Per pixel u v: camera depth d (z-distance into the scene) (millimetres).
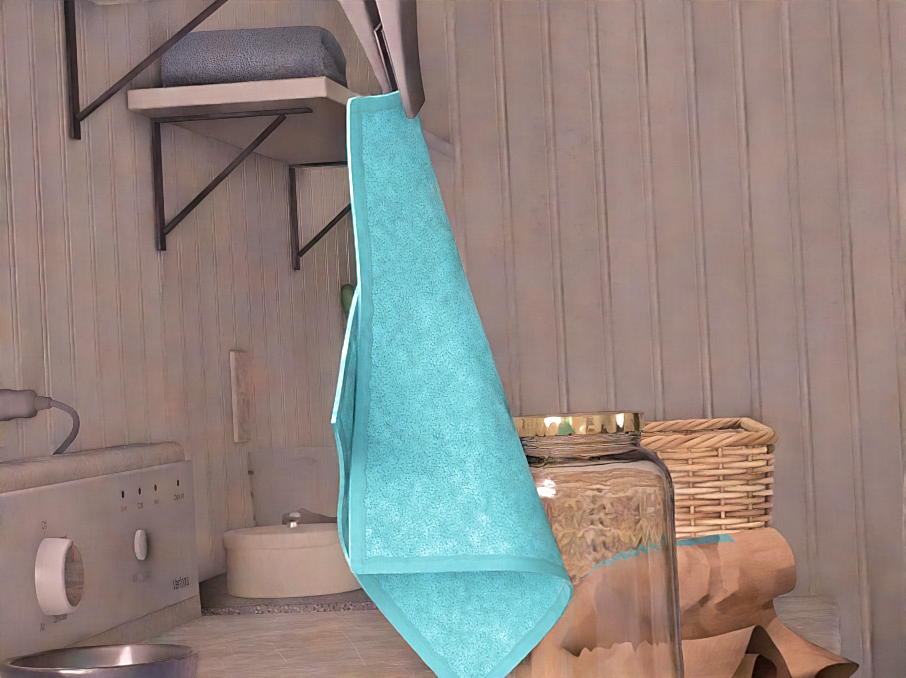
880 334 3918
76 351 2331
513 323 4015
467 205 4028
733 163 3957
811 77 3937
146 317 2577
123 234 2508
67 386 2298
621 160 3987
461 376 1155
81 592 1845
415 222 1157
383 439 1135
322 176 3528
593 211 3994
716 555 1599
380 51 1138
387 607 1208
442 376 1151
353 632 2073
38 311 2224
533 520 1156
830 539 3929
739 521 1770
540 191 4008
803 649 1629
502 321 4018
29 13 2243
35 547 1812
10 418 2061
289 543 2474
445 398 1149
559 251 4003
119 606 2015
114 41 2511
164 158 2680
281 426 3182
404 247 1151
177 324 2698
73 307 2329
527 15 4013
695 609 1604
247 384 2986
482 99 4025
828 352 3931
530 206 4011
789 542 3940
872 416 3919
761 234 3949
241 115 2611
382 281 1139
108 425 2422
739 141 3955
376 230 1141
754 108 3952
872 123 3921
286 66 2574
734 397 3955
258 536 2482
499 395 1170
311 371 3384
